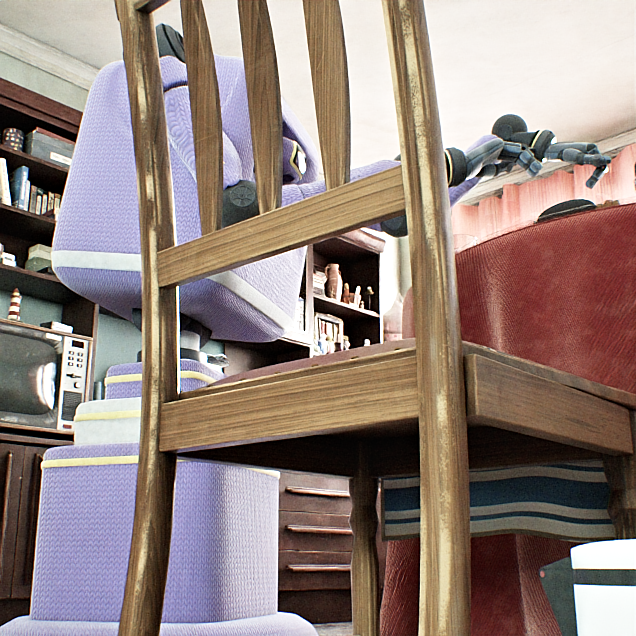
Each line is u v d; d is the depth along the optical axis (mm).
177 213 1410
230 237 847
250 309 1528
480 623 1200
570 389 807
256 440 795
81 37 3918
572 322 1128
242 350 4584
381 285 5178
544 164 5118
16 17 3775
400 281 5814
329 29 795
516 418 712
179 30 3868
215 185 880
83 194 1485
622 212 1153
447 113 4581
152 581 834
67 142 3749
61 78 4092
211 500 1324
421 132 705
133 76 958
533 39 3938
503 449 1012
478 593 1211
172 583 1283
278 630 1304
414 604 1238
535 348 1164
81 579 1331
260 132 845
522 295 1200
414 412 674
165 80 1380
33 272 3471
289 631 1323
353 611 1095
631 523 893
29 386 3199
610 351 1082
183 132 1369
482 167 1441
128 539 1323
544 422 751
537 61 4110
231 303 1469
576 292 1136
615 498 906
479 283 1299
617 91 4371
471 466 1036
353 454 1142
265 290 1556
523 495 1029
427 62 728
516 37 3923
